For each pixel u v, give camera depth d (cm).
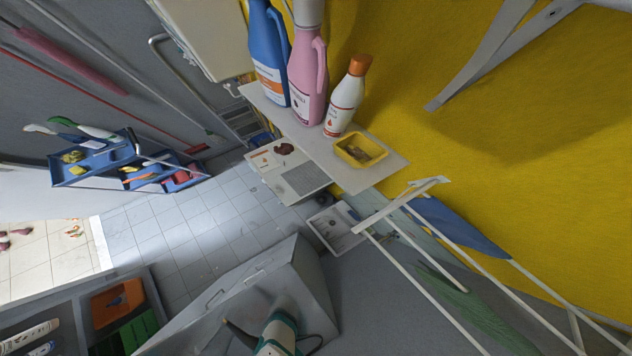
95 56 69.2
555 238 25.1
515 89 17.6
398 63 25.1
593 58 13.1
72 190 113.0
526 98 17.4
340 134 39.3
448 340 38.2
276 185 82.4
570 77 14.5
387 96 30.8
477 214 33.8
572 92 15.0
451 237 36.6
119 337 109.6
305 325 55.7
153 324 112.3
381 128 38.2
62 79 67.6
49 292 102.5
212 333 55.4
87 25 61.0
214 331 55.6
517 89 17.4
